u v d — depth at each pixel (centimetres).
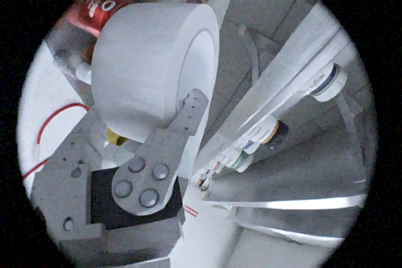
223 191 84.4
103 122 10.4
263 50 30.7
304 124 39.5
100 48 7.8
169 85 7.4
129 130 9.7
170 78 7.3
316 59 10.2
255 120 18.5
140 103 7.8
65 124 34.2
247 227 263.1
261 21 26.4
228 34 31.6
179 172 9.2
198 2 29.0
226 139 25.4
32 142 27.3
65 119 33.4
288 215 63.1
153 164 5.9
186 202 291.9
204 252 264.0
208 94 15.6
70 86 30.0
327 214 46.1
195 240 269.3
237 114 19.4
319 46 9.4
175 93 8.3
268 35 27.7
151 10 7.8
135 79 7.4
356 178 21.9
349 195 21.8
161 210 5.5
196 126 8.5
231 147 43.3
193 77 15.6
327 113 33.2
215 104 51.7
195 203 294.4
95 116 9.3
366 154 22.2
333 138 32.7
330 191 26.1
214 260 261.6
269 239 213.3
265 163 58.6
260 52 31.3
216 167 54.0
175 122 8.7
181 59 7.8
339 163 27.6
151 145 6.4
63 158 7.0
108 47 7.6
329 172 28.8
